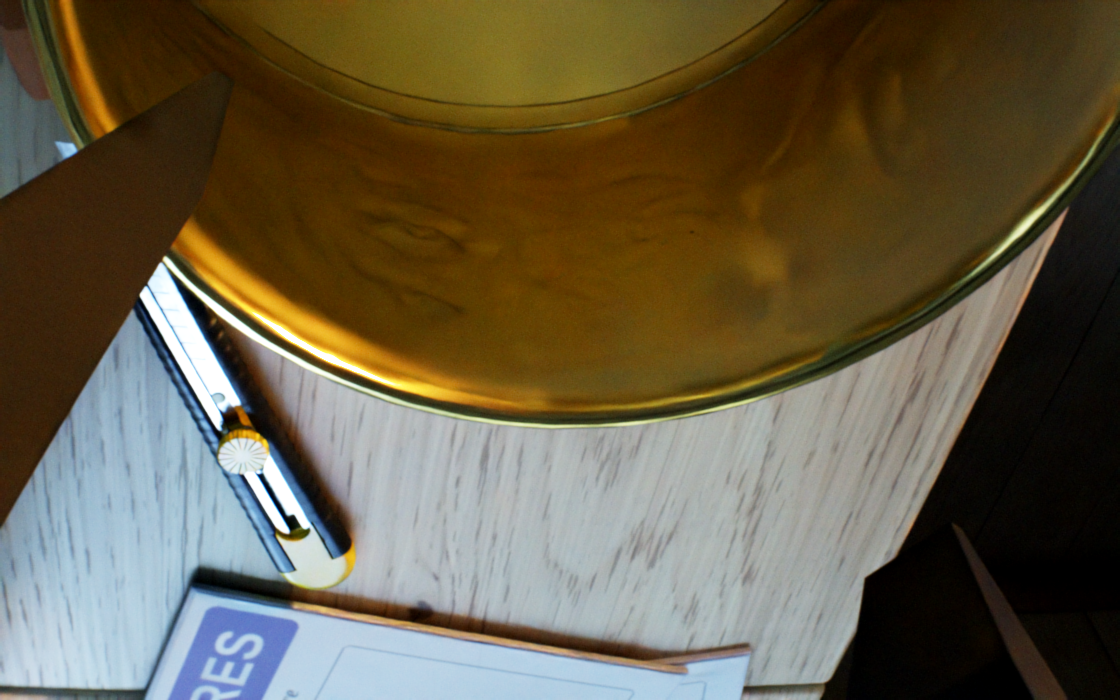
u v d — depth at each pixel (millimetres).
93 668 372
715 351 195
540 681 401
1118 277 1393
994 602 107
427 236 214
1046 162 179
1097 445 1562
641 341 199
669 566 386
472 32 256
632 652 408
